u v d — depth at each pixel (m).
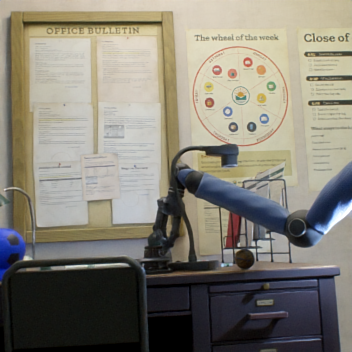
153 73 2.990
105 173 2.889
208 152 2.016
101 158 2.897
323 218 1.676
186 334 2.011
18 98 2.877
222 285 1.760
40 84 2.922
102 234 2.833
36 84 2.919
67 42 2.966
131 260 1.628
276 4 3.134
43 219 2.829
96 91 2.950
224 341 1.749
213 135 2.995
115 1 3.040
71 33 2.977
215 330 1.743
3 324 1.683
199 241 2.912
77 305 1.624
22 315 1.614
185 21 3.066
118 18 2.990
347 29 3.155
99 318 1.631
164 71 2.980
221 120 3.010
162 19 3.014
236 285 1.764
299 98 3.075
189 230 1.942
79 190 2.866
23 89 2.890
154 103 2.967
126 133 2.931
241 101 3.036
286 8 3.137
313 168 3.029
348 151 3.061
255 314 1.723
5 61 2.936
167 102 2.955
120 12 2.995
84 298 1.624
